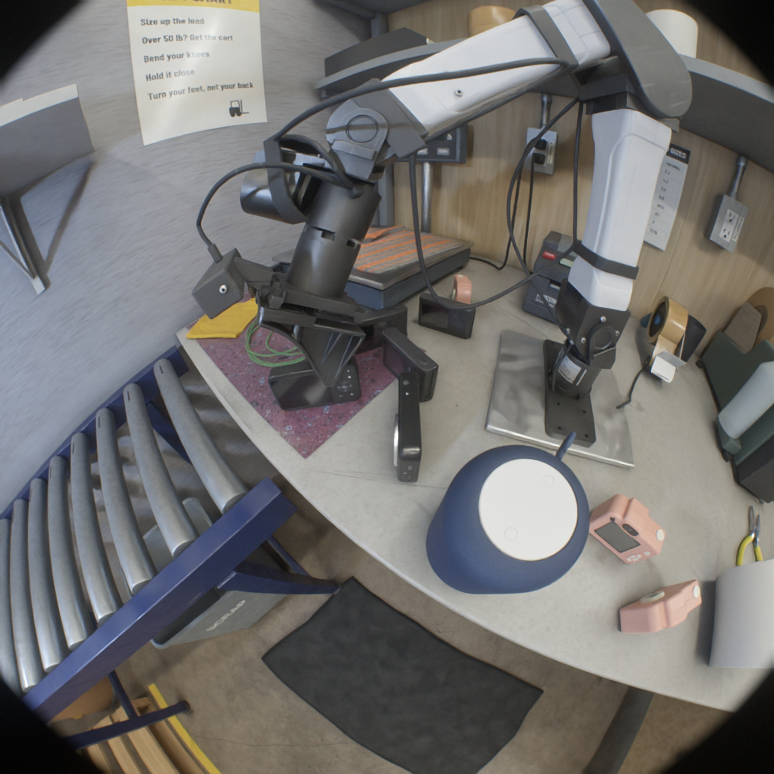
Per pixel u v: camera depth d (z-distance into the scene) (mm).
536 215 554
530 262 652
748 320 189
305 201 194
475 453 272
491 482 128
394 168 717
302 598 749
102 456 269
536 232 585
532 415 291
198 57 167
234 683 420
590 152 344
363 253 515
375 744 282
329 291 221
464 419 306
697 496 166
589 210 173
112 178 220
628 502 156
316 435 294
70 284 246
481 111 107
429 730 324
